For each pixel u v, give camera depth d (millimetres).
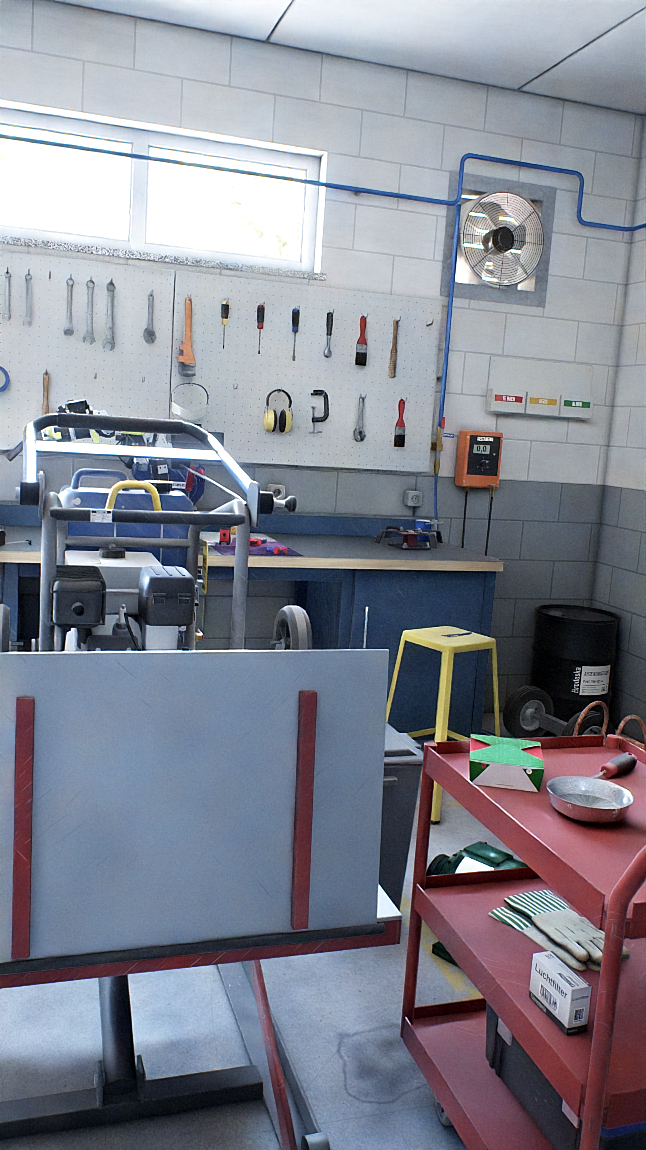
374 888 1473
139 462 3735
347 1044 2189
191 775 1371
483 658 4032
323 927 1452
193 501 3829
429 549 4142
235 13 3771
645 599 4553
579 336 4709
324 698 1425
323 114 4160
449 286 4459
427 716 3992
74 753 1318
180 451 2185
